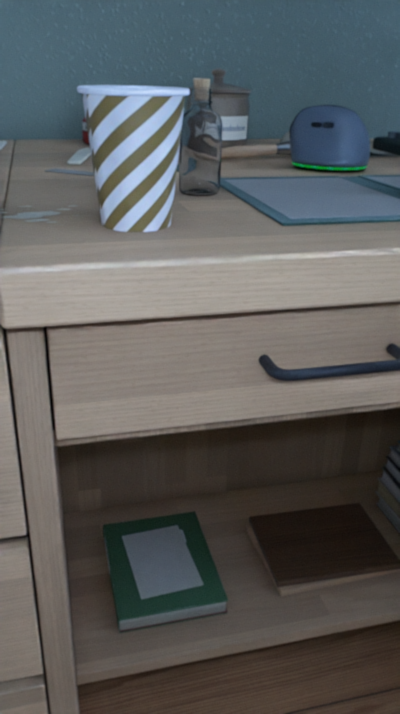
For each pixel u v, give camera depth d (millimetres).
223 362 473
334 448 1380
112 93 401
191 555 1130
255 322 465
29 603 523
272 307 419
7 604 518
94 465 1245
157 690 1083
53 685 570
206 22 1018
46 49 978
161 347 455
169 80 1040
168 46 1019
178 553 1133
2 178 650
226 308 410
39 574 513
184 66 1037
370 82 1125
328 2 1051
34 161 771
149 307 397
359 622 1047
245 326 465
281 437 1331
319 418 1335
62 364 441
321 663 1140
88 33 983
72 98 1016
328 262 415
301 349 485
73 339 436
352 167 733
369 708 1061
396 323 497
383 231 469
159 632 1011
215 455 1308
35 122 1017
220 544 1201
